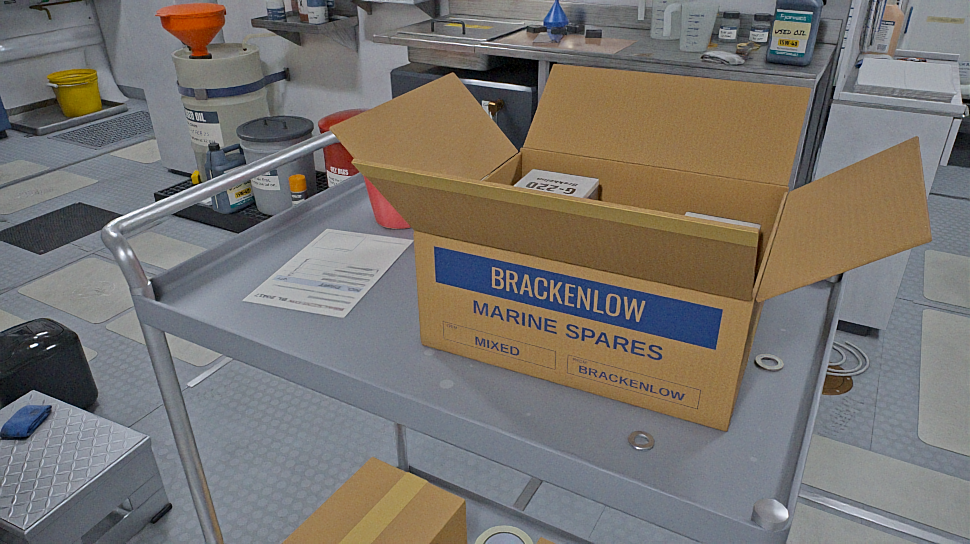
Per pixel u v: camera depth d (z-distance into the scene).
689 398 0.651
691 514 0.552
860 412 1.937
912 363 2.130
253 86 3.021
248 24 3.216
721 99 0.855
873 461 1.770
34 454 1.512
